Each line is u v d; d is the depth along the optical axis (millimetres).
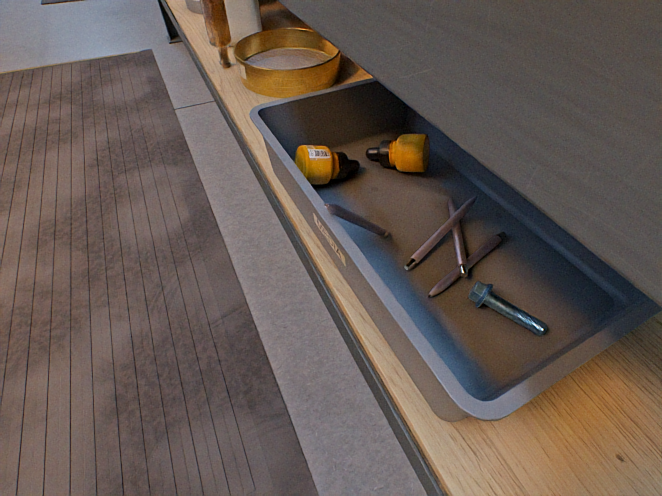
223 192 773
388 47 143
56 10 1574
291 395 492
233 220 716
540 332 326
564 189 94
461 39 108
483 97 108
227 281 611
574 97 84
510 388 225
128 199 738
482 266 388
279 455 437
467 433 281
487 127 110
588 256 379
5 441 441
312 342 544
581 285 372
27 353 516
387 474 431
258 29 795
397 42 136
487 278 377
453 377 220
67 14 1539
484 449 274
